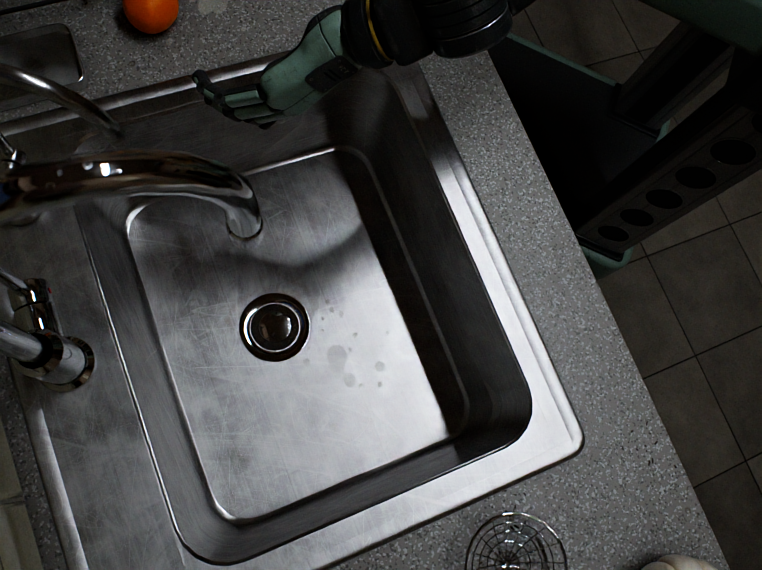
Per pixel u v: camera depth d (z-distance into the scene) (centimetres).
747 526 159.1
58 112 65.6
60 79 66.6
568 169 146.9
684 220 179.2
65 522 56.1
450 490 62.3
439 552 60.9
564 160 147.3
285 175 86.4
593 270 147.6
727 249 179.1
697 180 107.3
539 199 72.4
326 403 79.5
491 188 71.8
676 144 104.7
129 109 67.1
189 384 77.5
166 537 57.2
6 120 64.9
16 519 52.8
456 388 82.6
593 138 150.2
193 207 83.2
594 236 138.6
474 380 78.9
